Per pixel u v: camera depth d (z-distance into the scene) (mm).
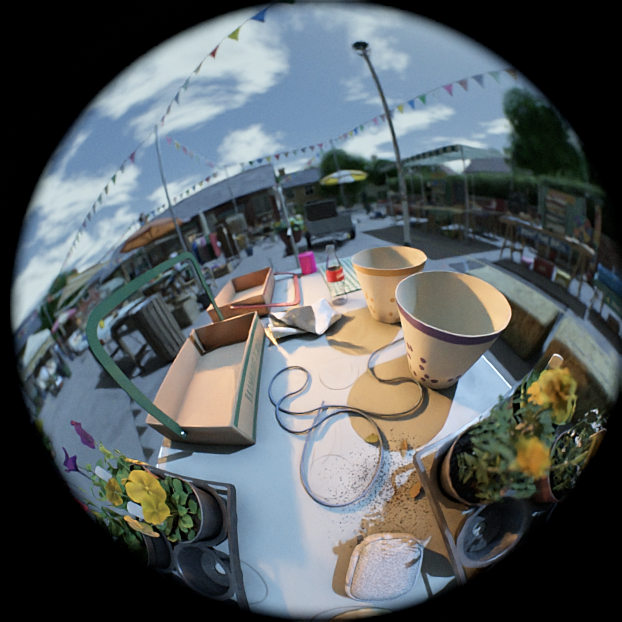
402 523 94
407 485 137
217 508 104
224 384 339
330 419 249
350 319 459
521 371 668
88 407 850
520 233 1491
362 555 57
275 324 460
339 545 84
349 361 344
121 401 1054
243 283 800
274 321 463
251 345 349
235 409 214
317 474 177
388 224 5985
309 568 54
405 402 242
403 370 294
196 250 4190
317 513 128
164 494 61
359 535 93
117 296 136
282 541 92
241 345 449
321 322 443
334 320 451
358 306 502
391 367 307
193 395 318
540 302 661
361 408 254
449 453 107
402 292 264
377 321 429
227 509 105
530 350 642
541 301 661
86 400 950
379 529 95
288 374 346
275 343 438
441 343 168
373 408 249
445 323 290
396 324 403
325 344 400
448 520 73
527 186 1956
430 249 2881
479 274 1164
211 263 7336
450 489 78
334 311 476
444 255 2530
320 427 240
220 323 438
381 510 118
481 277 1119
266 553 72
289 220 1303
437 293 281
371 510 121
